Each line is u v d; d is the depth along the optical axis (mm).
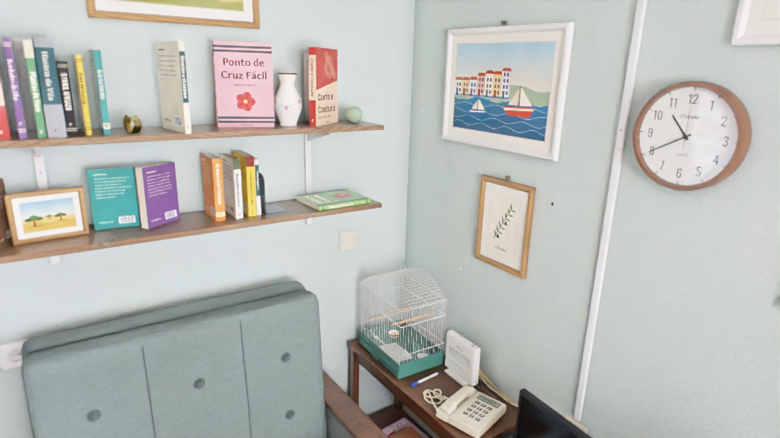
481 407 1782
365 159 2097
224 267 1869
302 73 1853
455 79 1900
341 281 2182
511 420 1775
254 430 1747
